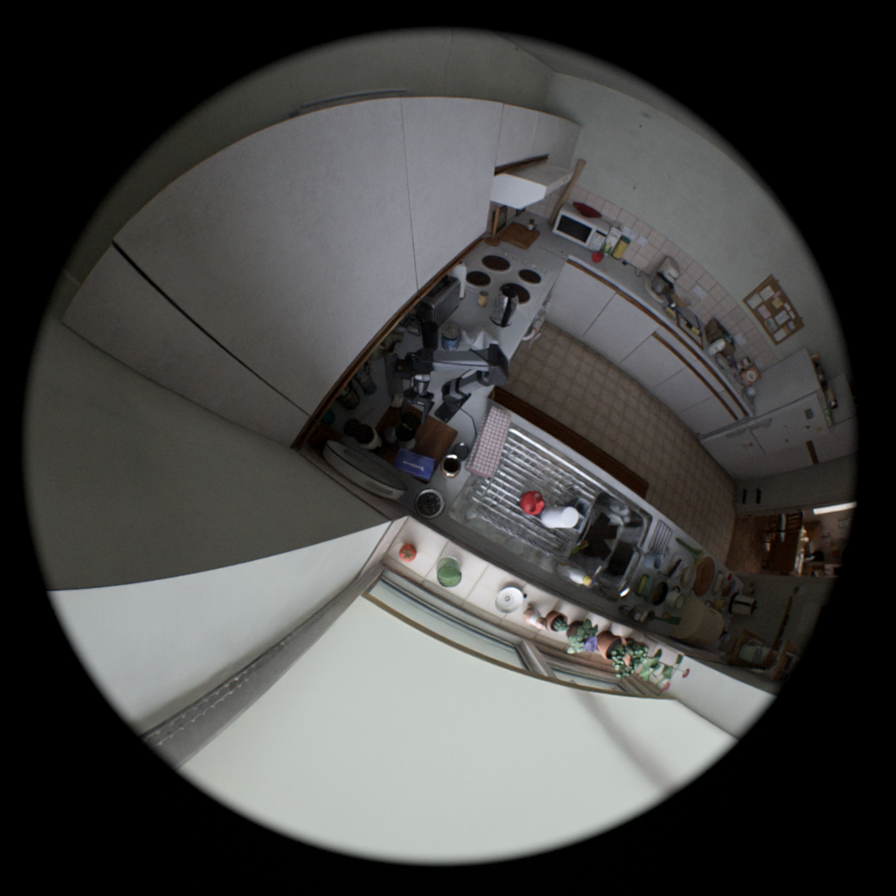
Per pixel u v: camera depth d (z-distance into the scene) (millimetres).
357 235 350
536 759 128
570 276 1620
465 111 224
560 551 939
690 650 498
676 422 2056
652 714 218
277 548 143
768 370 949
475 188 510
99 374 72
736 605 682
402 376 821
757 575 990
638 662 448
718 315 1155
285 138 108
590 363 2199
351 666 216
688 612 738
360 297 482
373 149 213
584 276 1536
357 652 249
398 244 461
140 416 109
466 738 158
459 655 367
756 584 949
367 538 394
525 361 2184
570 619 688
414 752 119
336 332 486
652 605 836
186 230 109
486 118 271
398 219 400
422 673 269
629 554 944
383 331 669
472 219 633
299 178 177
